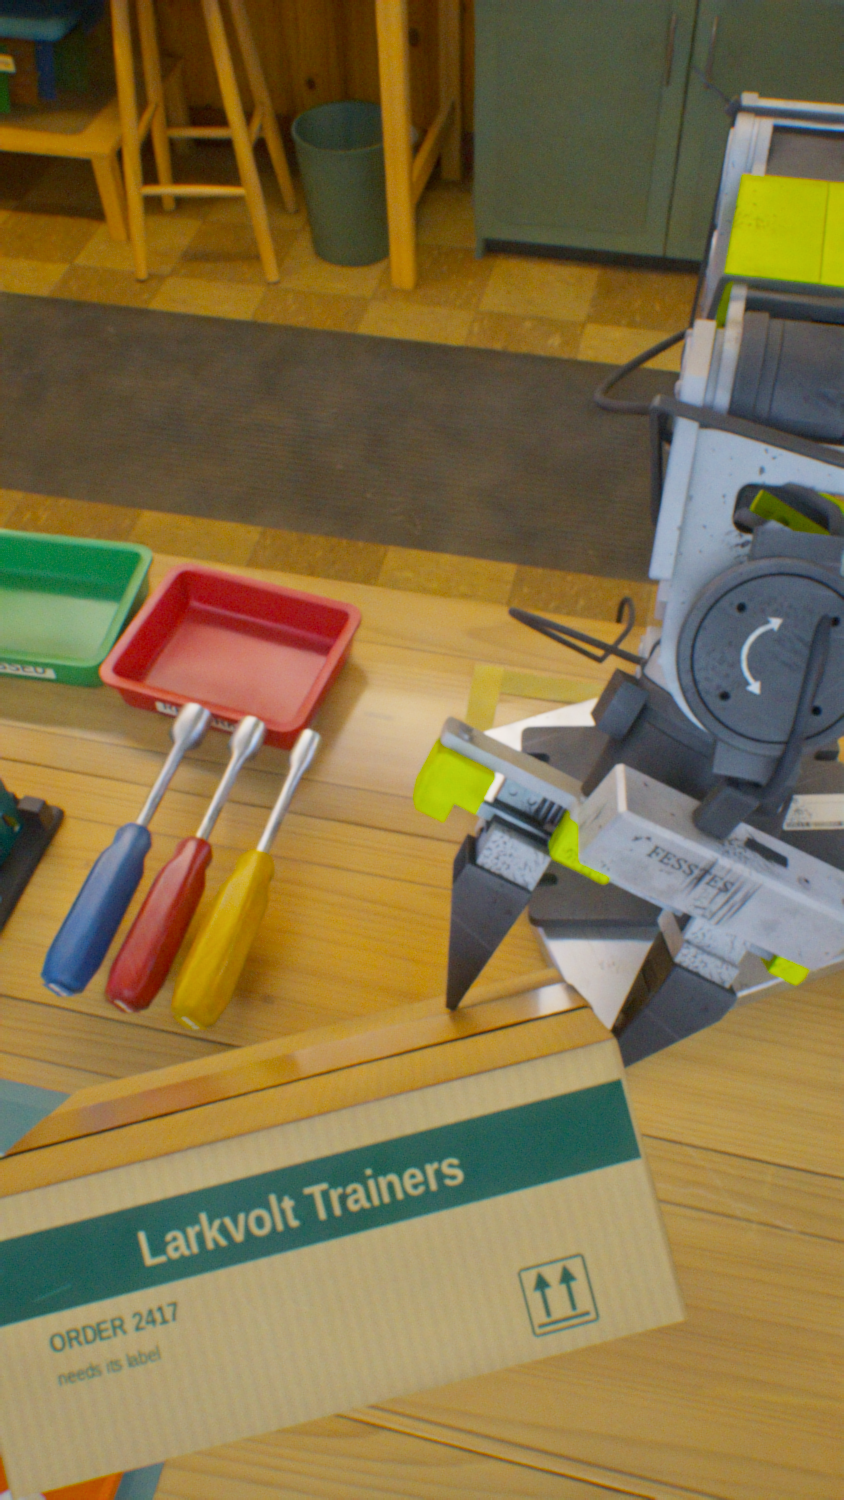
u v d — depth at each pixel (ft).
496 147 8.056
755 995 2.038
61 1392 1.144
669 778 1.378
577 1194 1.163
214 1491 1.652
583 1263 1.160
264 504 7.235
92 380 8.018
